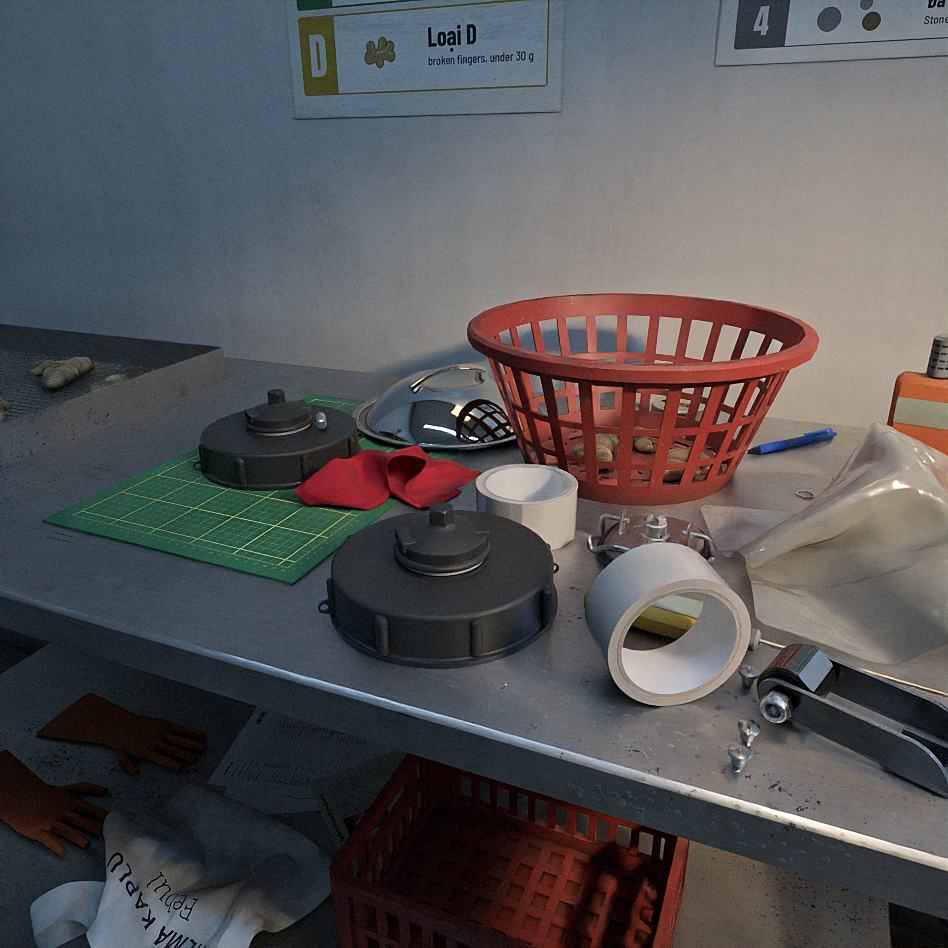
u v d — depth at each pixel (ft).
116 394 3.394
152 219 4.456
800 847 1.393
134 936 3.398
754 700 1.676
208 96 4.029
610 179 3.396
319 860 3.802
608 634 1.582
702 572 1.584
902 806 1.405
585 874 3.698
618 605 1.581
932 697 1.678
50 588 2.136
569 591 2.091
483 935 2.871
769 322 2.863
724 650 1.663
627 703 1.671
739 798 1.427
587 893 3.604
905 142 2.933
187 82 4.048
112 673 5.229
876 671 1.762
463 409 3.105
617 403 3.255
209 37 3.907
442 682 1.744
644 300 3.208
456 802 4.041
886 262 3.098
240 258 4.313
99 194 4.543
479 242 3.735
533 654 1.835
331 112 3.791
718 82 3.103
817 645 1.855
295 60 3.768
